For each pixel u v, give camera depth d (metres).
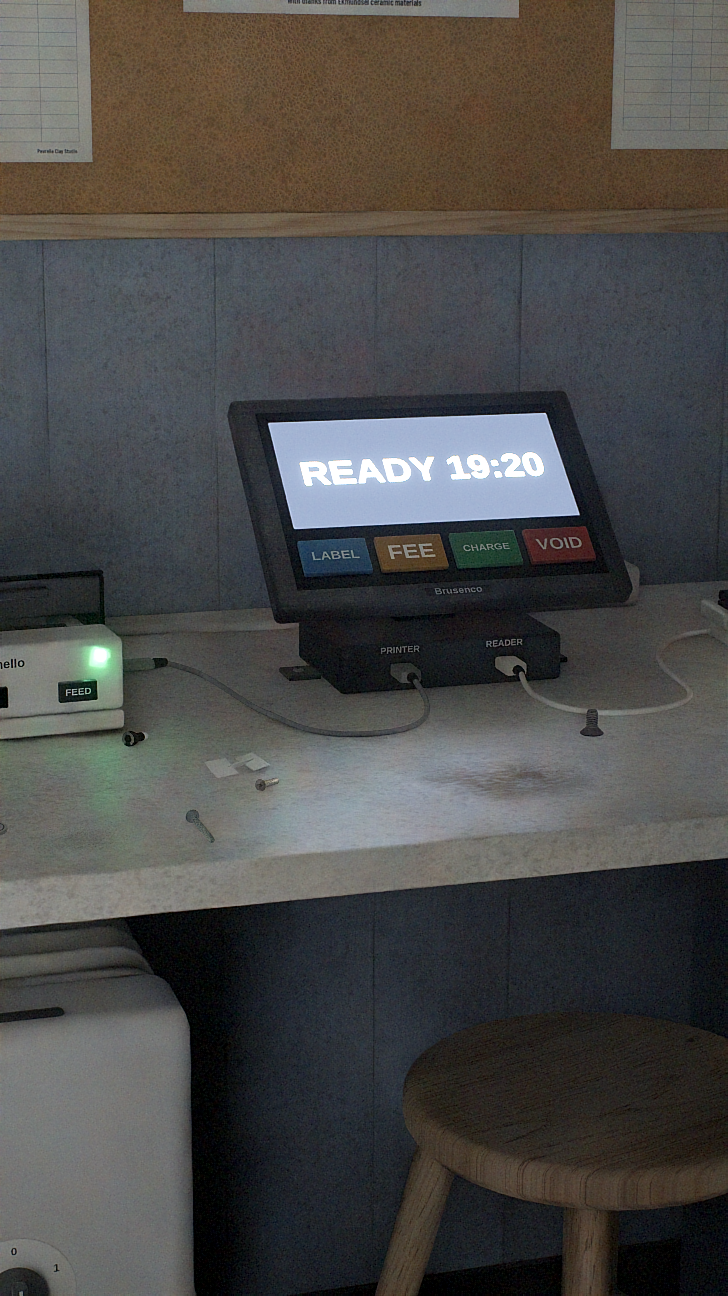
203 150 1.767
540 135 1.844
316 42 1.773
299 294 1.831
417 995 2.007
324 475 1.622
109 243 1.777
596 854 1.299
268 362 1.836
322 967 1.974
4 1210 1.350
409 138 1.813
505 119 1.832
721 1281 2.047
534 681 1.632
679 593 1.941
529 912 2.021
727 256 1.935
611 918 2.047
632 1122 1.602
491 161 1.837
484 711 1.548
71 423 1.801
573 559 1.618
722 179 1.899
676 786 1.374
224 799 1.345
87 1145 1.356
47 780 1.382
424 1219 1.688
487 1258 2.091
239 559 1.867
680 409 1.952
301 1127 2.004
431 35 1.799
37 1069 1.336
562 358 1.910
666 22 1.851
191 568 1.857
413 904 1.986
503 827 1.292
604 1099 1.641
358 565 1.575
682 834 1.312
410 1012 2.009
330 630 1.633
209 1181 1.990
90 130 1.737
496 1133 1.580
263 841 1.266
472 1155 1.557
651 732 1.496
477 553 1.603
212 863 1.231
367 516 1.608
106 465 1.817
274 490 1.605
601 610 1.872
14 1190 1.349
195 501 1.845
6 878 1.203
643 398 1.940
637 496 1.959
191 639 1.762
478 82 1.819
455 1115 1.608
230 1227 2.006
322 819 1.306
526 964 2.032
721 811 1.324
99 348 1.794
